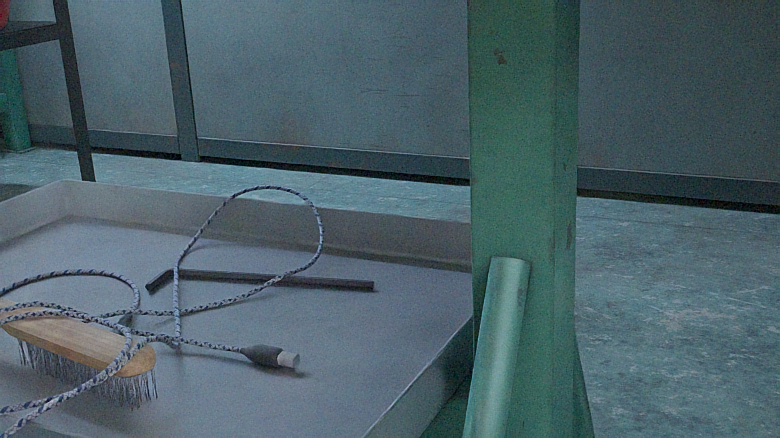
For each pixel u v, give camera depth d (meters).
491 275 0.522
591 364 1.278
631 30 1.824
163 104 2.392
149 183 2.239
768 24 1.714
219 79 2.291
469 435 0.508
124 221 0.939
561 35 0.485
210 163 2.388
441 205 1.970
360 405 0.574
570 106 0.516
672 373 1.244
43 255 0.856
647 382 1.224
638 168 1.906
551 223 0.511
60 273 0.805
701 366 1.258
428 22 2.004
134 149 2.481
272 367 0.626
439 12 1.986
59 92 2.536
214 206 0.886
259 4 2.173
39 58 2.529
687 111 1.827
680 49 1.796
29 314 0.630
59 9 2.012
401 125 2.112
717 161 1.832
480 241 0.533
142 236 0.893
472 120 0.512
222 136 2.342
